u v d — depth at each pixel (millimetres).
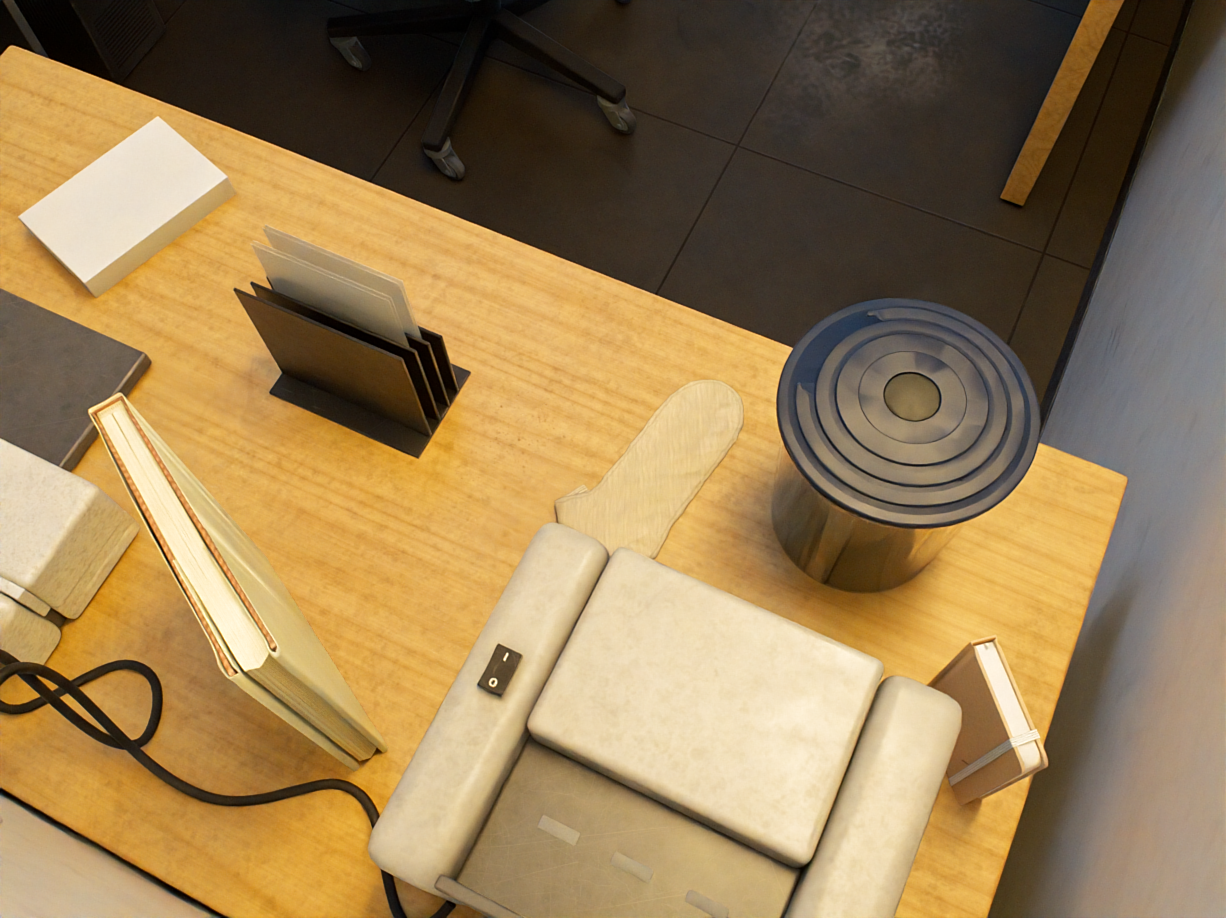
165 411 911
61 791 785
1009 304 1991
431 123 2056
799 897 588
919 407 683
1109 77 2206
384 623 832
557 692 626
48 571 776
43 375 904
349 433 900
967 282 2012
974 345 707
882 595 834
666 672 630
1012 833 762
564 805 630
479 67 2249
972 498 670
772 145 2152
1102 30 1685
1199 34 1907
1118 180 2100
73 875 627
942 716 617
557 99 2210
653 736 615
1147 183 1802
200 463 891
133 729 803
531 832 624
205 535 582
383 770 787
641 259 2048
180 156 991
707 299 2009
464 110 2203
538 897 610
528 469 883
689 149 2152
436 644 825
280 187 1005
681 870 614
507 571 847
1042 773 957
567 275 960
